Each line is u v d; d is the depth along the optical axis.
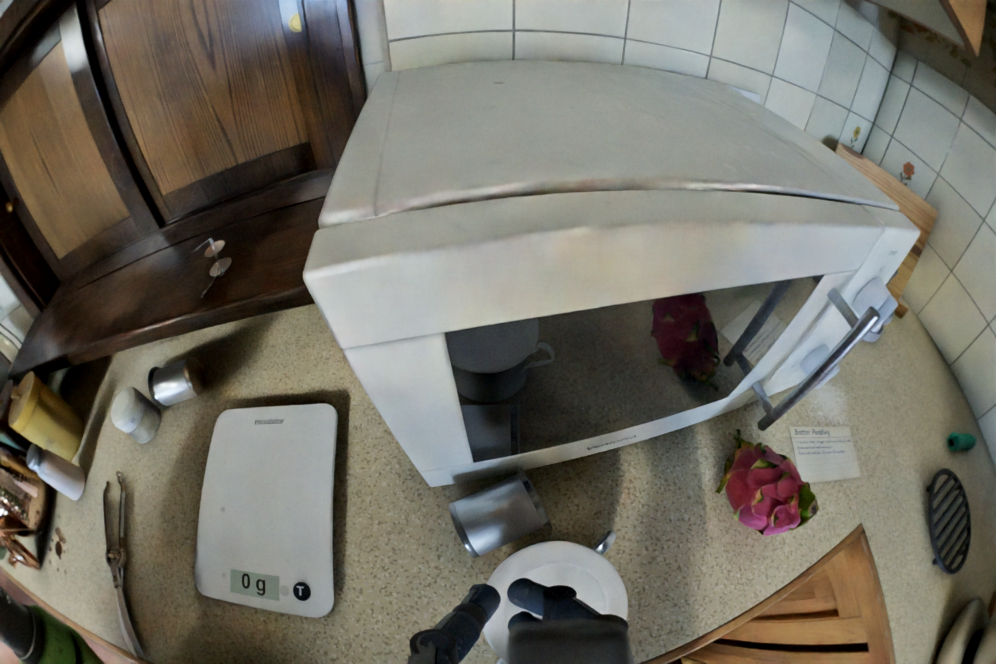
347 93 0.348
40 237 0.308
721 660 0.509
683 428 0.354
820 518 0.269
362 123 0.197
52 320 0.332
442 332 0.148
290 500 0.286
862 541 0.238
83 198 0.333
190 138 0.392
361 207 0.129
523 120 0.187
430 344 0.149
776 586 0.234
